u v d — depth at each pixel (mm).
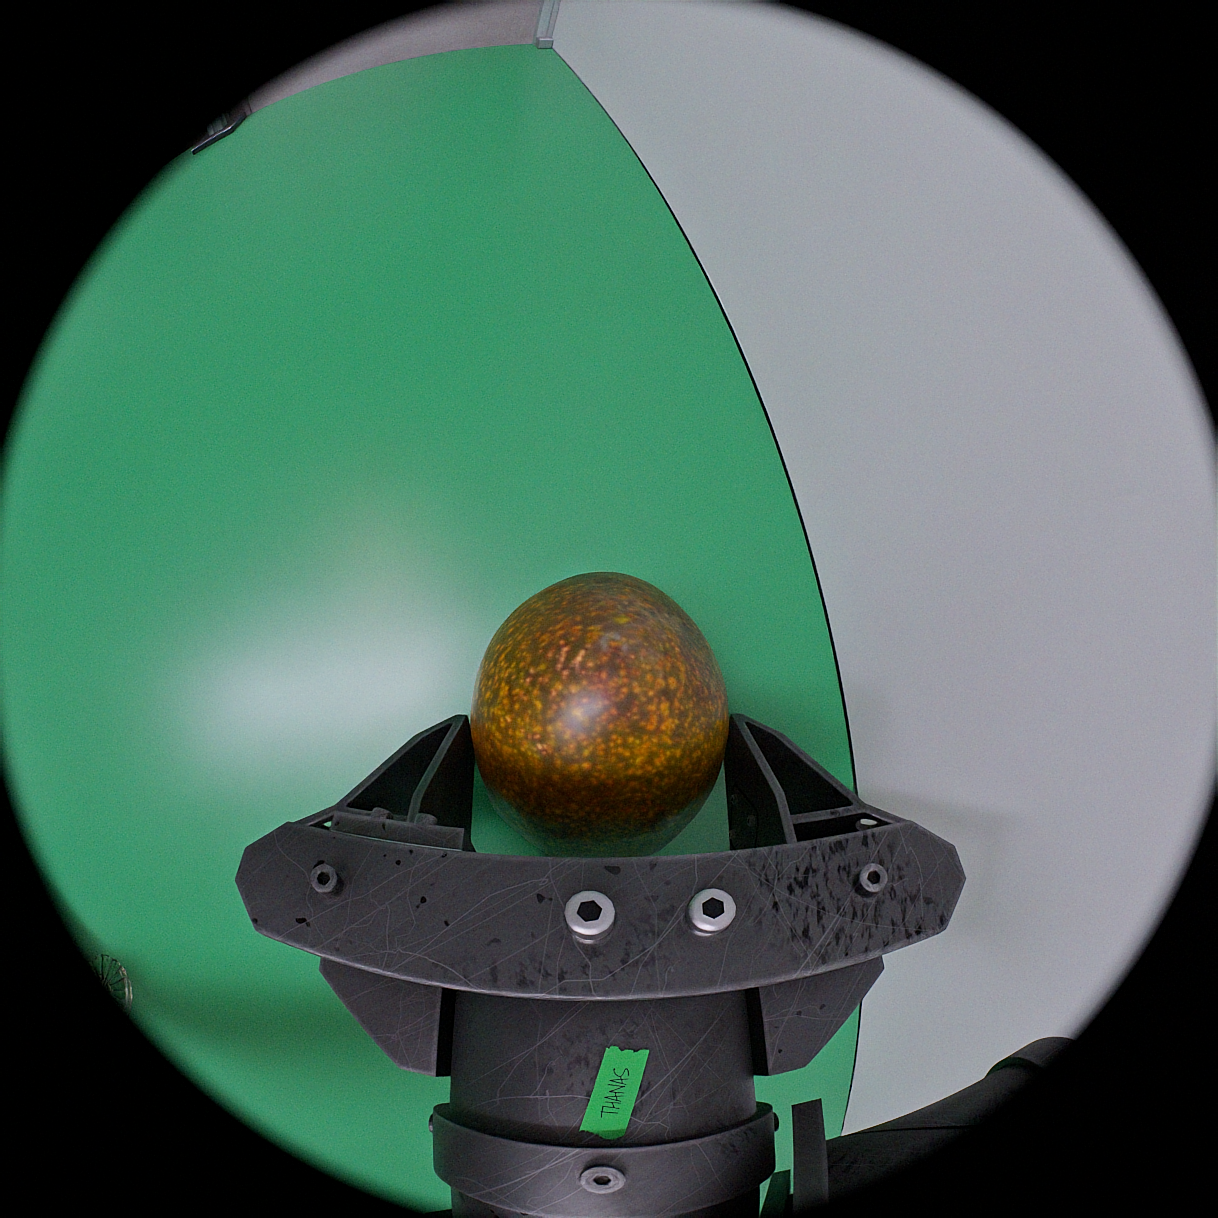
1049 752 89
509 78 206
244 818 142
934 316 96
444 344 176
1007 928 95
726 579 189
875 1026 168
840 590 184
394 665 162
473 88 198
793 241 137
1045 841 86
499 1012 53
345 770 154
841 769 192
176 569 144
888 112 59
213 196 148
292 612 156
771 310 170
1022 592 96
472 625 169
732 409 198
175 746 137
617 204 201
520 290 185
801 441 183
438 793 99
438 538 169
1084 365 55
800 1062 50
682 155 170
